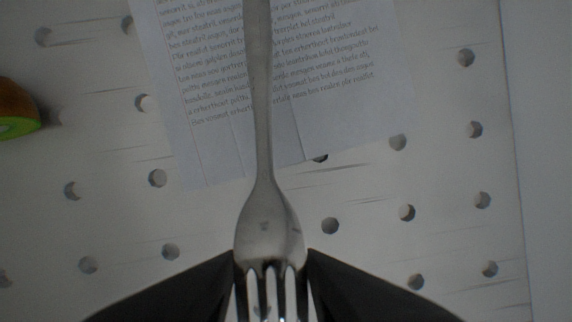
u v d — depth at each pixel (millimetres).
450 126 282
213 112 270
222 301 122
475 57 280
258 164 152
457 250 288
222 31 266
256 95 170
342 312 97
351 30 272
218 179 273
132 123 267
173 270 275
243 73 269
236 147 272
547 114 247
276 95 272
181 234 274
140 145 268
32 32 259
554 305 268
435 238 286
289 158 275
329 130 276
